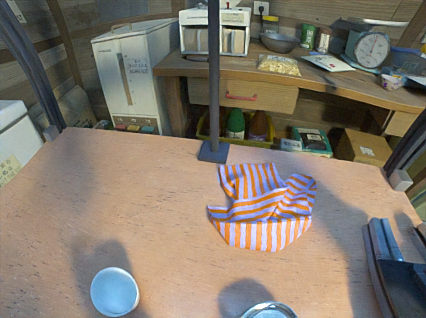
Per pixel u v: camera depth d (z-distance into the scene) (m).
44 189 0.385
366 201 0.352
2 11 0.317
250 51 0.847
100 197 0.377
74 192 0.383
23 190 0.379
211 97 0.359
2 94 0.842
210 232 0.329
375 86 0.660
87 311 0.219
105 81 0.888
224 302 0.245
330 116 1.325
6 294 0.227
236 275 0.275
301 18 0.926
